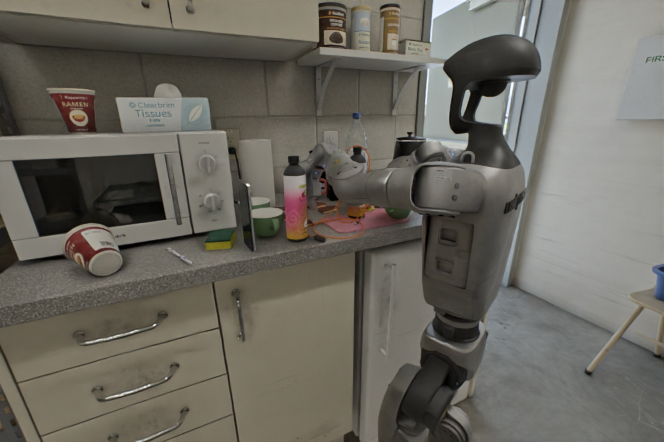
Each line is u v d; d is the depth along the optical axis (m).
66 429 0.649
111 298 0.575
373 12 1.235
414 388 0.582
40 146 0.606
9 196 0.608
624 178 1.594
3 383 0.576
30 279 0.596
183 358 0.715
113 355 0.646
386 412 0.629
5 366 0.569
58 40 0.814
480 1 2.021
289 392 0.887
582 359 1.556
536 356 1.579
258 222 0.759
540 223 2.013
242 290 0.729
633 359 1.554
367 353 0.965
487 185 0.450
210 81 1.062
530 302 2.042
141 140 0.677
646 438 1.175
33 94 0.884
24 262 0.672
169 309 0.668
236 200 1.173
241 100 1.123
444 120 2.584
